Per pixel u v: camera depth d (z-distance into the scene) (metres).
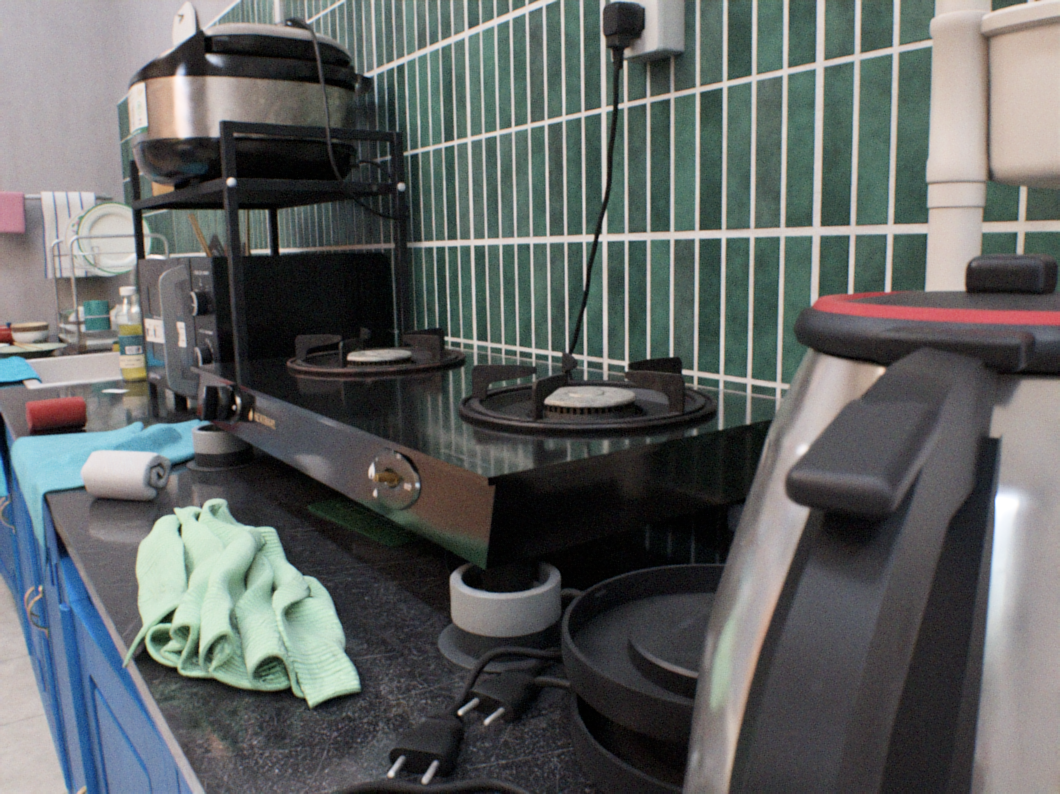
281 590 0.616
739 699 0.216
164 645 0.590
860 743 0.122
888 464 0.124
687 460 0.665
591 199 1.038
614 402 0.745
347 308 1.433
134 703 0.700
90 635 0.826
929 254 0.419
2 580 3.001
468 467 0.571
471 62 1.215
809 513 0.141
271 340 1.356
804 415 0.216
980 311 0.182
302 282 1.377
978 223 0.406
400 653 0.588
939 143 0.404
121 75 3.178
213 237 2.147
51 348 2.597
